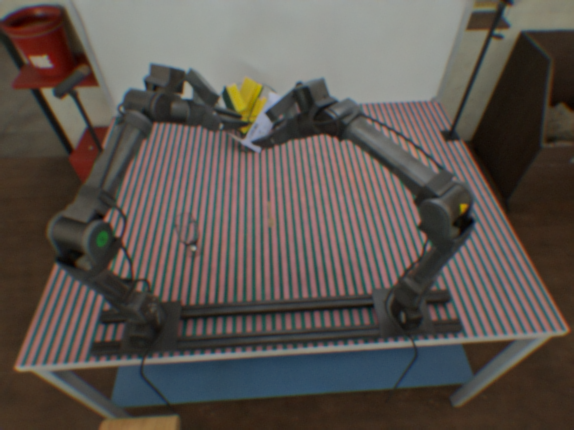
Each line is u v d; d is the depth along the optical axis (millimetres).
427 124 1571
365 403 1637
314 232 1211
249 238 1197
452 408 1622
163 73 761
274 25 1393
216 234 1209
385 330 961
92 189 646
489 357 1760
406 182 705
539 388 1671
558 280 2021
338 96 1637
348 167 1406
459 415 1604
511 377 1702
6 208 2382
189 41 1417
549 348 1785
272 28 1400
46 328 1009
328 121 757
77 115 2453
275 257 1150
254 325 1010
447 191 674
